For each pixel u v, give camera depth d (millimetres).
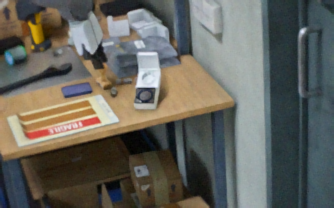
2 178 3213
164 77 2529
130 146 3367
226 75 2416
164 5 2888
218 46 2427
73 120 2311
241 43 2236
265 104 2153
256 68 2169
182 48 2653
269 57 2059
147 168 2775
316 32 2005
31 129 2280
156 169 2763
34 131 2268
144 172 2752
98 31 2321
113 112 2347
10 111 2404
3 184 3172
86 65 2657
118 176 3155
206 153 2792
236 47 2281
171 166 2776
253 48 2158
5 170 2792
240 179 2500
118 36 2853
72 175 3174
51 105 2418
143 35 2763
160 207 2667
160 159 2822
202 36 2552
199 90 2430
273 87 2103
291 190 2275
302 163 2230
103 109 2358
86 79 2561
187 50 2662
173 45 2746
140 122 2283
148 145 3363
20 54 2696
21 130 2281
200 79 2496
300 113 2161
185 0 2638
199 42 2595
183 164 3119
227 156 2576
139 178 2723
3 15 2873
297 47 2075
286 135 2184
